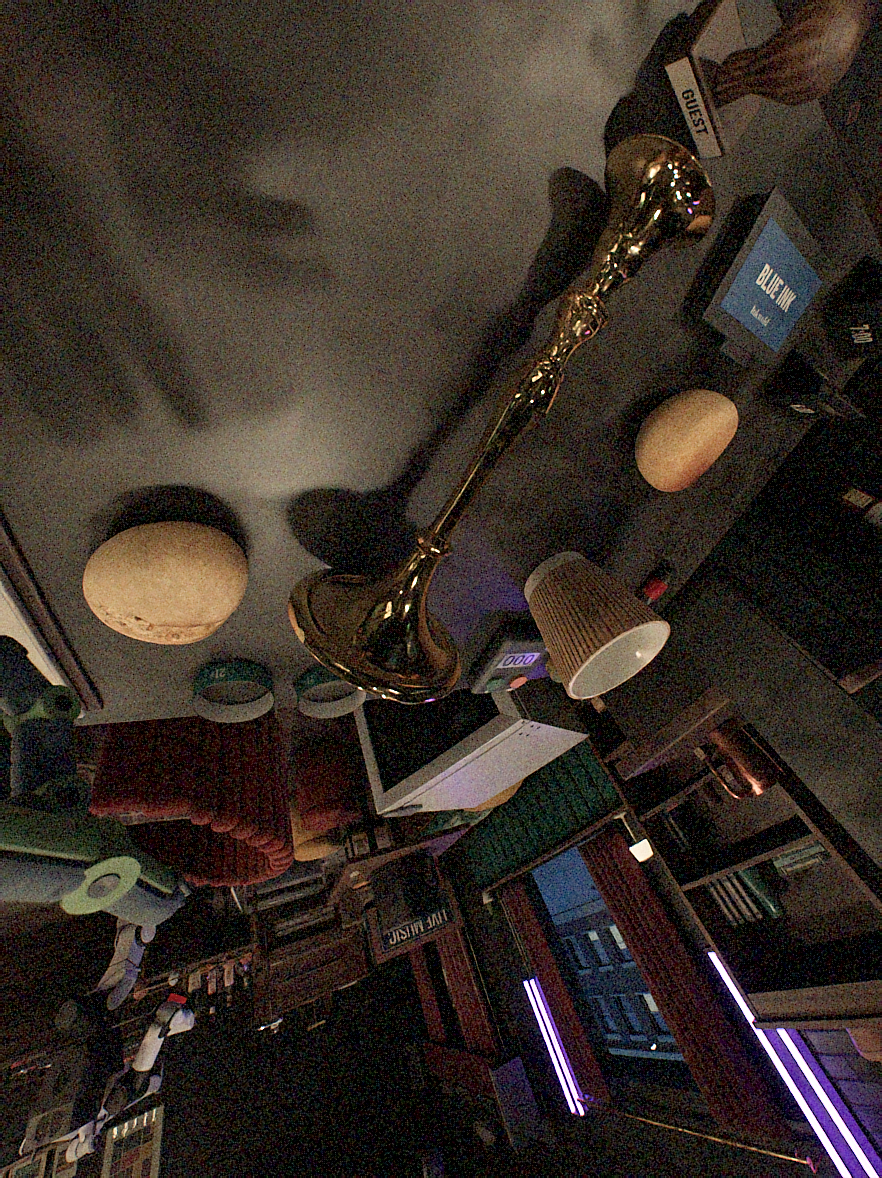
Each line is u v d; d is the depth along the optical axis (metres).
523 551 0.336
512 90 0.133
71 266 0.122
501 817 3.021
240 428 0.186
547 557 0.354
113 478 0.176
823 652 0.456
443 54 0.120
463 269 0.173
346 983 4.520
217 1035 3.939
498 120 0.138
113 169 0.111
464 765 0.881
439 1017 3.883
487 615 0.381
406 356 0.193
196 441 0.181
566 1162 2.294
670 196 0.141
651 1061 1.989
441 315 0.185
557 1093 2.432
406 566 0.219
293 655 0.317
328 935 4.705
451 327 0.191
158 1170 3.073
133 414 0.162
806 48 0.106
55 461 0.161
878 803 0.366
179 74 0.102
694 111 0.147
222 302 0.148
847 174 0.200
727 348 0.242
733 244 0.200
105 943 2.879
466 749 0.840
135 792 0.942
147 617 0.182
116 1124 3.185
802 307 0.239
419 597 0.224
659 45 0.136
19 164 0.102
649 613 0.288
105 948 2.864
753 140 0.172
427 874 1.906
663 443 0.245
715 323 0.225
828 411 0.306
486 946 3.354
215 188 0.124
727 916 1.387
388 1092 4.052
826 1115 1.170
